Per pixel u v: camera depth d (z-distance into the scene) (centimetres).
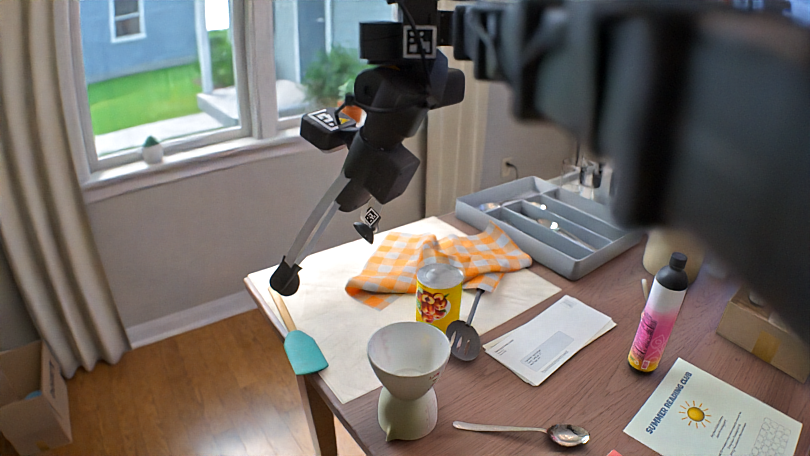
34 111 110.7
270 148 180.7
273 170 186.8
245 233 189.5
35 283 129.8
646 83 8.3
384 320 79.9
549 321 79.1
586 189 137.3
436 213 236.2
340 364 69.6
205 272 184.1
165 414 142.0
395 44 41.1
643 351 64.7
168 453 126.9
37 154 119.1
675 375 65.2
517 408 61.7
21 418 104.1
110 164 150.3
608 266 96.6
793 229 5.2
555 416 60.0
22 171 113.0
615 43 10.8
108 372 156.2
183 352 172.6
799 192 5.0
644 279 90.9
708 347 70.7
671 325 61.7
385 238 106.8
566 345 73.2
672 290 58.8
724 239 6.9
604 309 82.5
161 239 166.8
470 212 112.5
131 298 166.3
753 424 53.0
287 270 52.6
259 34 159.5
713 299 83.9
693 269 87.3
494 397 63.8
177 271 175.8
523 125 271.2
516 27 17.4
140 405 143.8
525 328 77.5
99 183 139.4
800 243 5.0
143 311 171.5
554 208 119.1
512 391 64.8
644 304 83.5
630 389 63.6
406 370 59.6
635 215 9.5
